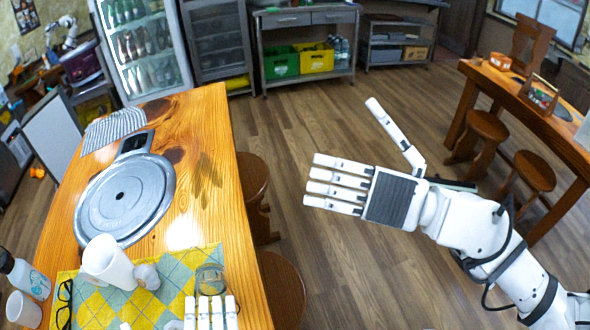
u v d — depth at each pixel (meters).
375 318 1.010
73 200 0.601
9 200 1.470
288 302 0.687
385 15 2.531
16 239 1.180
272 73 2.280
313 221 1.404
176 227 0.550
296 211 1.455
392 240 1.297
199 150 0.745
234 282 0.461
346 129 1.998
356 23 2.064
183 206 0.594
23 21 1.866
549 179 0.978
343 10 1.935
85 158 0.747
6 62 1.685
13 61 1.809
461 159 1.683
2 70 1.629
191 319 0.286
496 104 1.669
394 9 2.562
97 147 0.788
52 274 0.421
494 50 2.983
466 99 1.493
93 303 0.392
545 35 1.045
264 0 1.816
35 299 0.360
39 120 1.145
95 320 0.366
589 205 1.294
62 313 0.357
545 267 1.035
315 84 2.570
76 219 0.544
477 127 1.296
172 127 0.844
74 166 0.717
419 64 3.090
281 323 0.641
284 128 2.022
